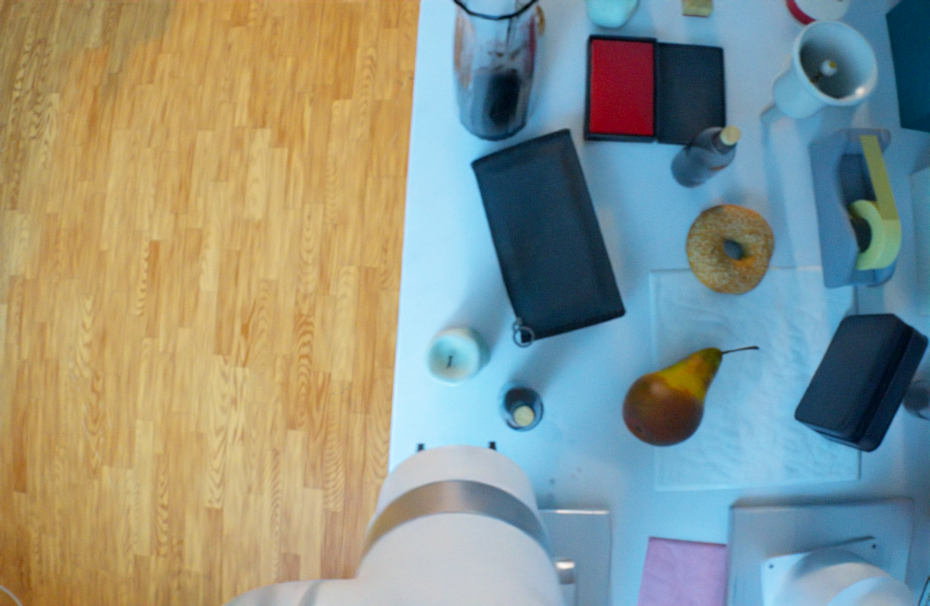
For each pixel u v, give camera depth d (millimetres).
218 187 1328
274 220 1310
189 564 1278
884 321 414
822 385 455
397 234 1281
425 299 515
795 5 485
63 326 1346
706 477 482
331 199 1300
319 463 1265
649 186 503
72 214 1363
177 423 1301
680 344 491
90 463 1317
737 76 501
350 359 1273
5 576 1324
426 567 152
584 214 473
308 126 1317
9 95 1410
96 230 1353
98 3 1400
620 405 493
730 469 480
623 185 505
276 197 1313
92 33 1395
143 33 1378
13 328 1361
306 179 1309
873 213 424
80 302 1345
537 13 511
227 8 1359
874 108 487
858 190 463
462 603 136
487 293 510
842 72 394
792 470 475
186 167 1339
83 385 1331
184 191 1336
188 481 1290
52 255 1361
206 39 1358
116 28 1388
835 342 470
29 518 1325
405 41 1309
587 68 499
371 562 170
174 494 1291
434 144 523
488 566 151
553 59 518
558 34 519
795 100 407
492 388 504
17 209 1382
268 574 1259
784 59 498
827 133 490
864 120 487
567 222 473
